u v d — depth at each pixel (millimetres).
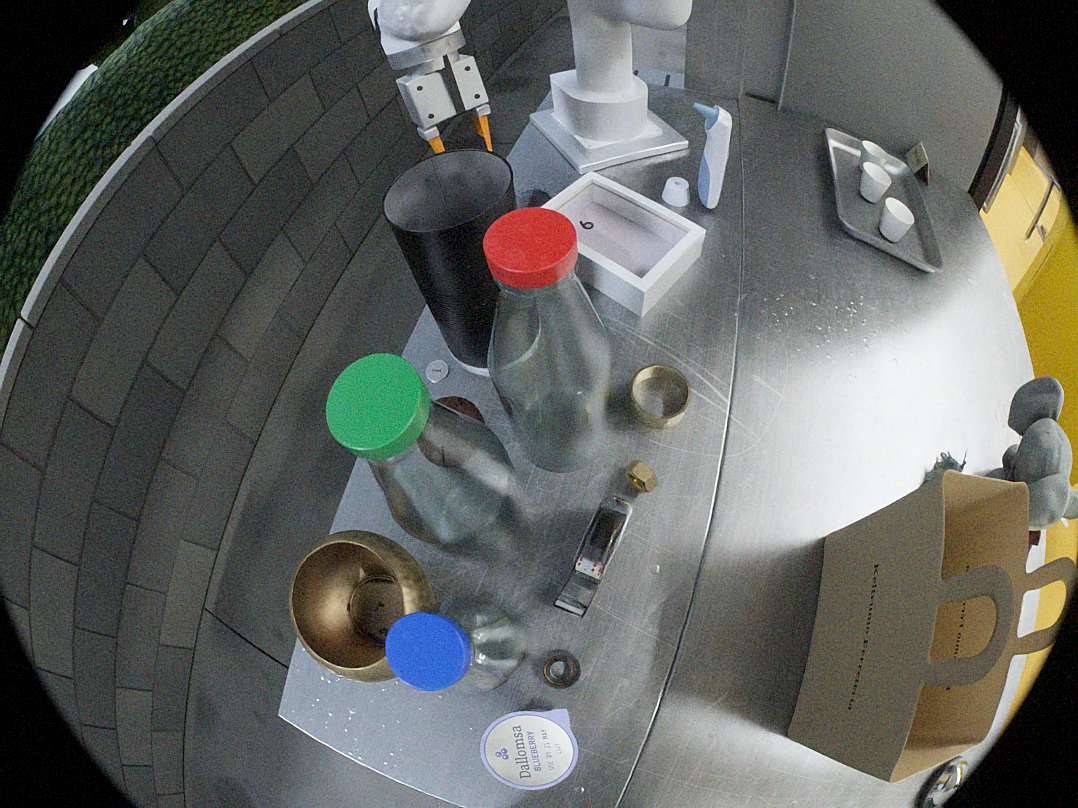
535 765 271
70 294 660
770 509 396
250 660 1242
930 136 539
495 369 483
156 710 958
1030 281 781
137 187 779
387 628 369
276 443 1584
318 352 1729
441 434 441
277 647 1263
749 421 434
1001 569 120
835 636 293
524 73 2544
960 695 175
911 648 182
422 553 416
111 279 799
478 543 415
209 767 1018
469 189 389
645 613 373
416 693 360
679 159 605
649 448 435
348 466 1515
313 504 1470
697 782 294
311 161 1466
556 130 636
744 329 476
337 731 343
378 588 385
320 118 1411
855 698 221
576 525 413
